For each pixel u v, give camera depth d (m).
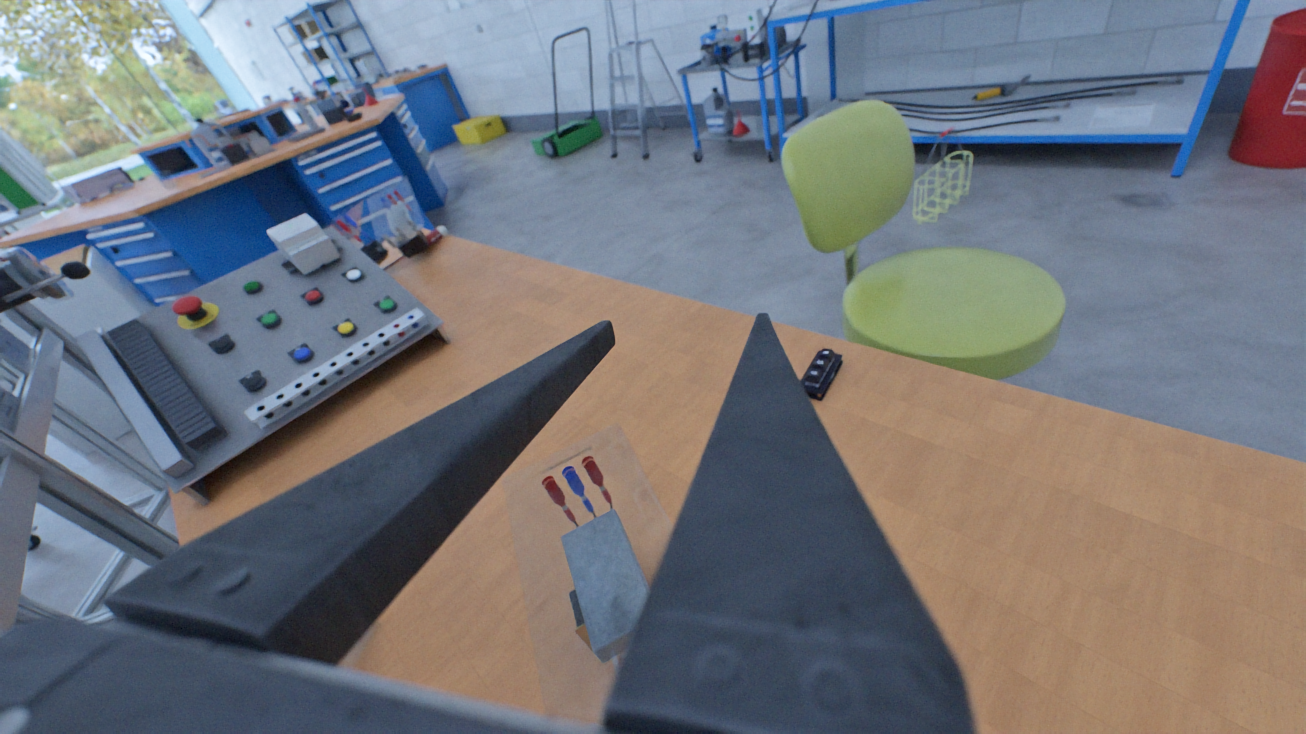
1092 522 0.404
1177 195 2.035
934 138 2.653
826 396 0.579
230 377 0.782
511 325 0.894
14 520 0.564
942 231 2.253
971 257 1.073
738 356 0.673
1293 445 1.176
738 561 0.071
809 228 1.013
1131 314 1.607
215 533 0.096
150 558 0.779
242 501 0.692
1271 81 1.912
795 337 0.675
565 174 4.467
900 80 3.298
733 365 0.662
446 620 0.476
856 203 1.031
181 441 0.715
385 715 0.052
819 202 0.993
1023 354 0.876
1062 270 1.852
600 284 0.933
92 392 2.526
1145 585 0.362
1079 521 0.407
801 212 1.002
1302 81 1.833
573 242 3.203
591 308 0.871
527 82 5.855
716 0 3.785
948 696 0.051
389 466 0.109
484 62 6.168
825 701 0.051
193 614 0.077
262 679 0.058
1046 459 0.455
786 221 2.704
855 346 0.633
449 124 7.071
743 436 0.100
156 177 4.016
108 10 18.507
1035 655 0.346
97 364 0.753
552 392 0.149
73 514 0.704
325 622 0.083
